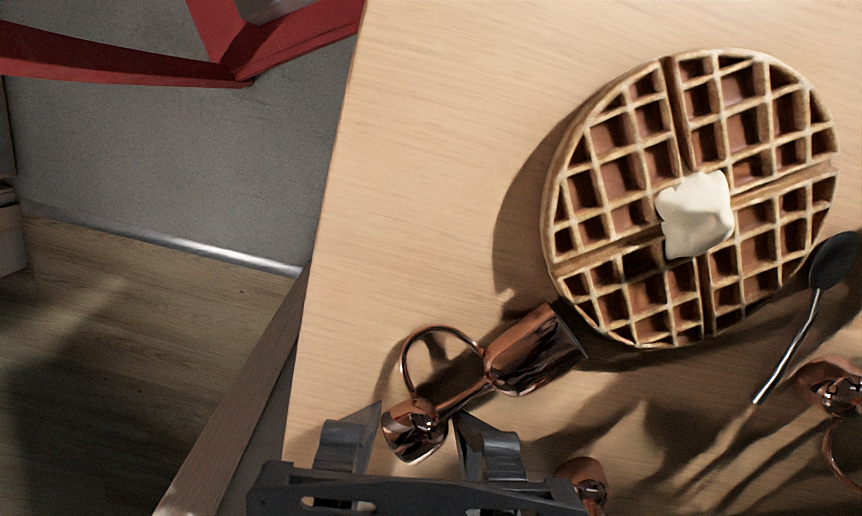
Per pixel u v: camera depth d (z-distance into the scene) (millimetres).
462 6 197
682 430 306
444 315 264
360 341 272
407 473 319
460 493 168
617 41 203
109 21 965
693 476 327
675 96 200
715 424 304
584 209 225
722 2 194
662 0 194
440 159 228
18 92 1029
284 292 1262
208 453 544
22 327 1317
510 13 198
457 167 229
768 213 224
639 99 200
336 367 280
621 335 256
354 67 209
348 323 267
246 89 1037
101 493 1641
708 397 293
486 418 297
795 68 206
